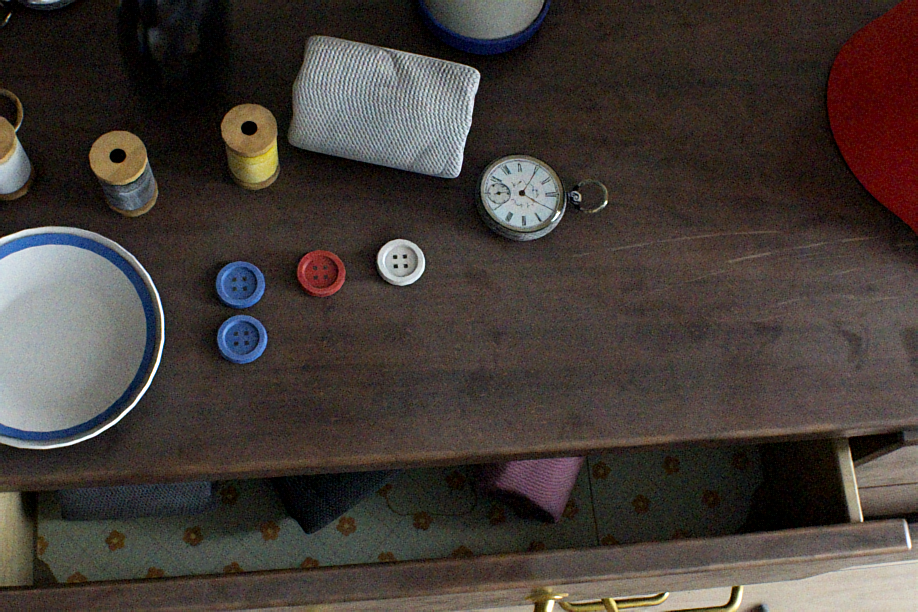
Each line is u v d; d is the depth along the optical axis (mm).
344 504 646
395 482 689
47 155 576
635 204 602
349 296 569
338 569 545
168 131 588
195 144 587
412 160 561
